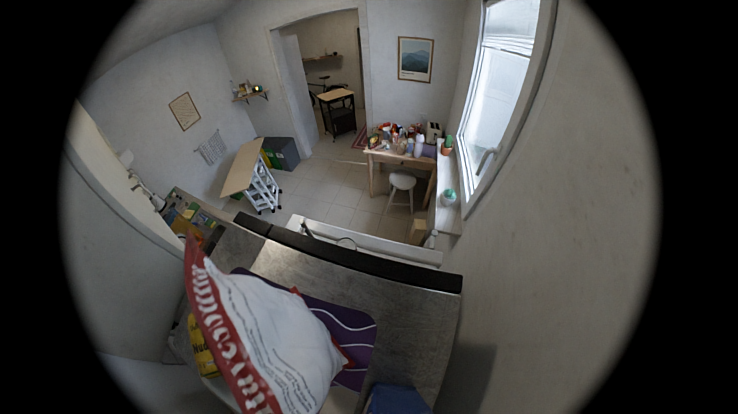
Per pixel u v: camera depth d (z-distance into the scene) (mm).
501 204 449
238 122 2255
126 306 89
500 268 374
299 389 56
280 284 230
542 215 249
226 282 85
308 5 943
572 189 164
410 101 1606
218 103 1773
